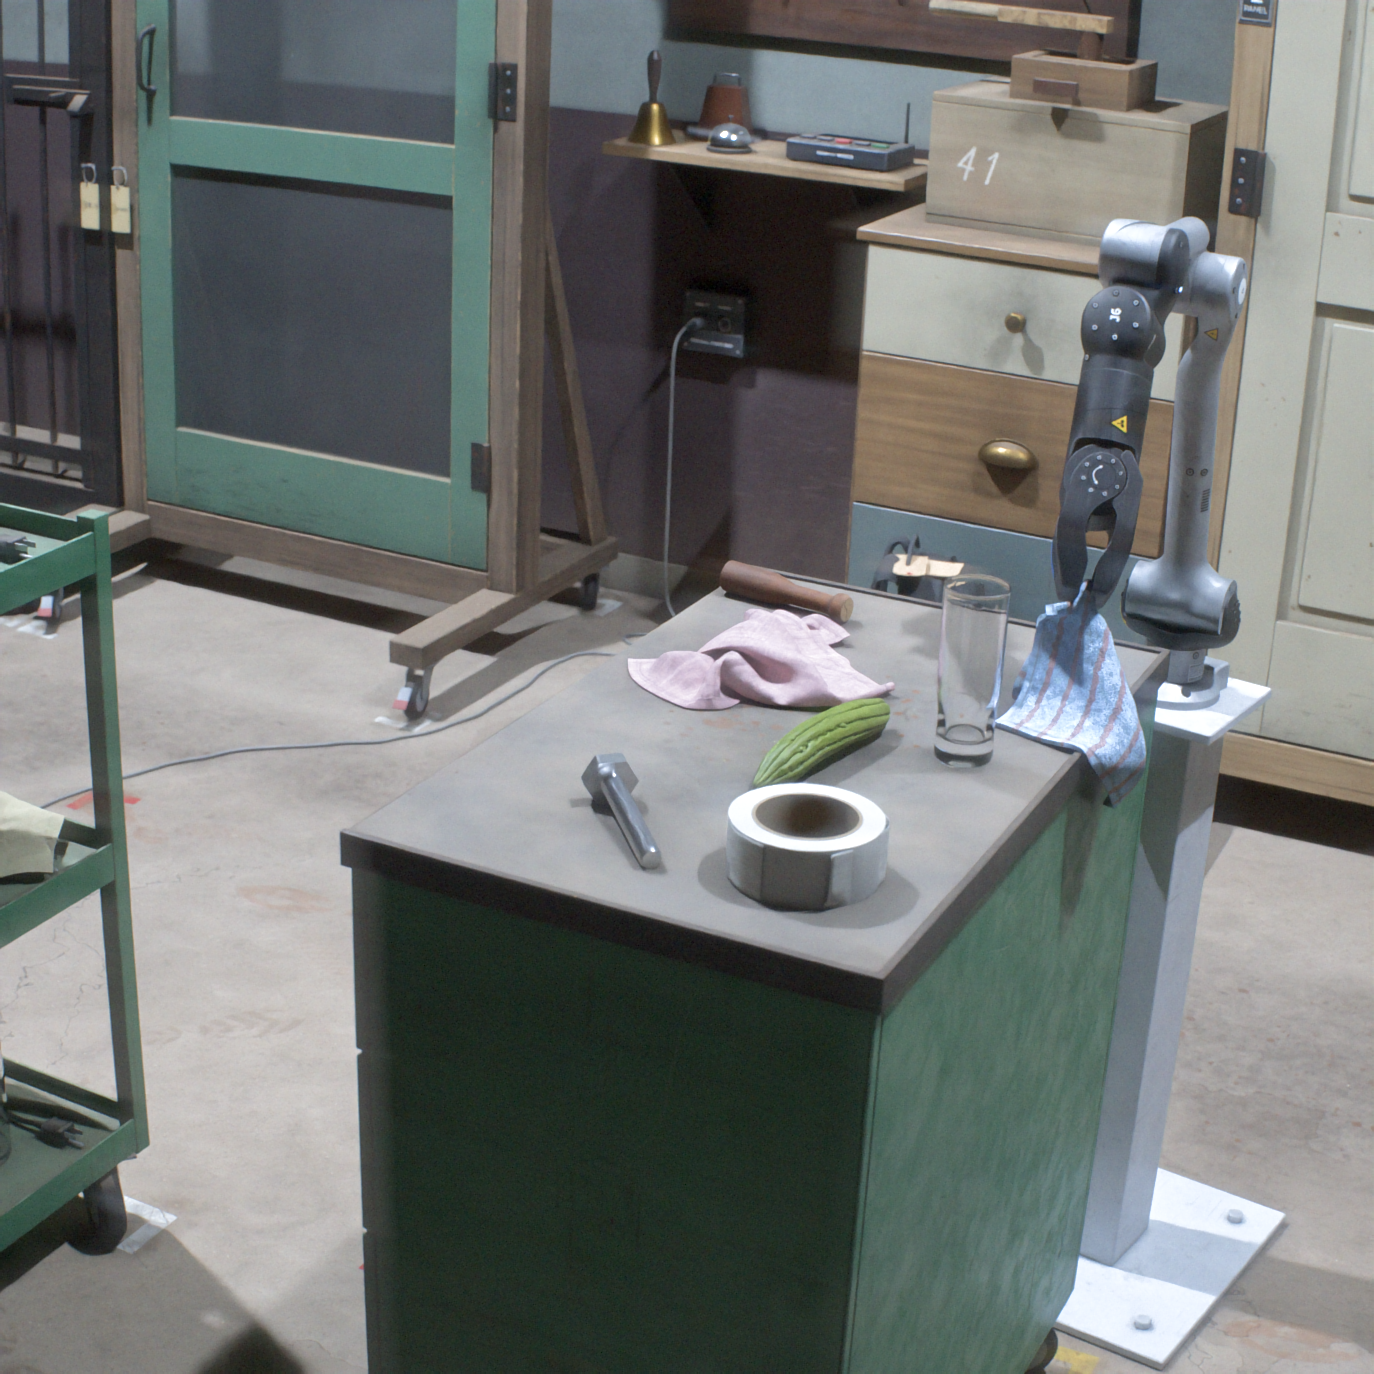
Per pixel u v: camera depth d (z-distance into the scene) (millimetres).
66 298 5222
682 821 1801
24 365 5346
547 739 1938
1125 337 1999
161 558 4869
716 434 4581
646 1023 1684
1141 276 2022
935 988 1712
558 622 4608
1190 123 3583
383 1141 1844
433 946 1752
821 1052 1622
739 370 4512
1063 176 3695
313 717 4113
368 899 1766
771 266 4410
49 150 5110
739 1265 1720
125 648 4381
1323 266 3439
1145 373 2008
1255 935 3479
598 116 4469
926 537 3878
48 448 4735
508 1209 1807
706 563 4685
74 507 4743
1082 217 3704
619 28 4394
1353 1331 2559
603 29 4410
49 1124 2590
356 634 4501
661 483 4672
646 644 2152
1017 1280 2190
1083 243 3718
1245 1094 3048
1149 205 3647
